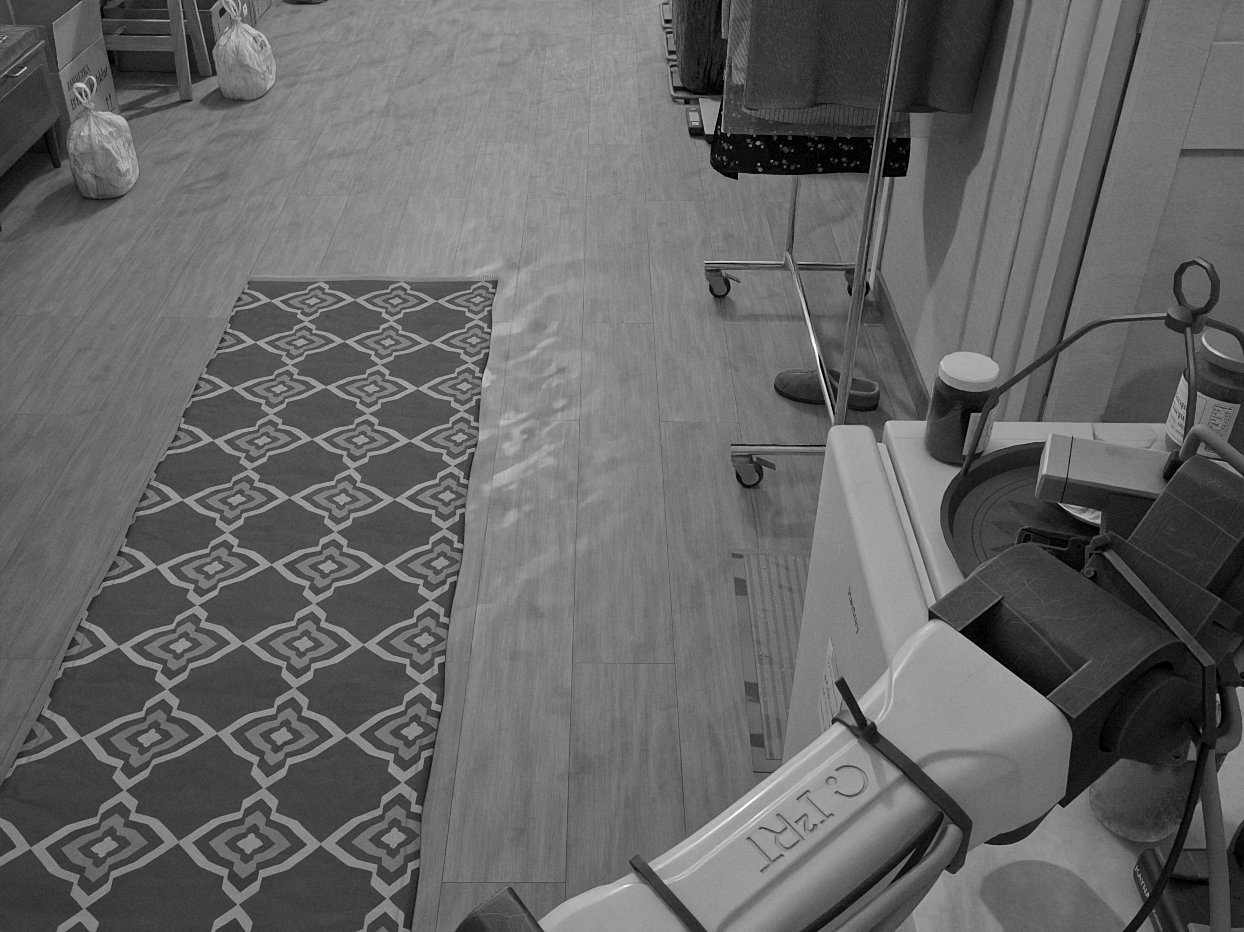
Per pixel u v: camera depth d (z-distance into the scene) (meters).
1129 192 2.241
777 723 2.193
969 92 2.460
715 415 3.006
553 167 4.235
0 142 3.673
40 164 4.167
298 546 2.566
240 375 3.097
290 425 2.926
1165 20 2.064
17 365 3.127
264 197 3.987
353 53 5.183
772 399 3.069
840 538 1.354
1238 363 1.288
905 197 3.213
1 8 4.306
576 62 5.147
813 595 1.518
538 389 3.085
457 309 3.395
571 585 2.491
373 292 3.466
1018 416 2.556
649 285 3.548
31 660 2.291
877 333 3.348
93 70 4.340
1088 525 1.276
